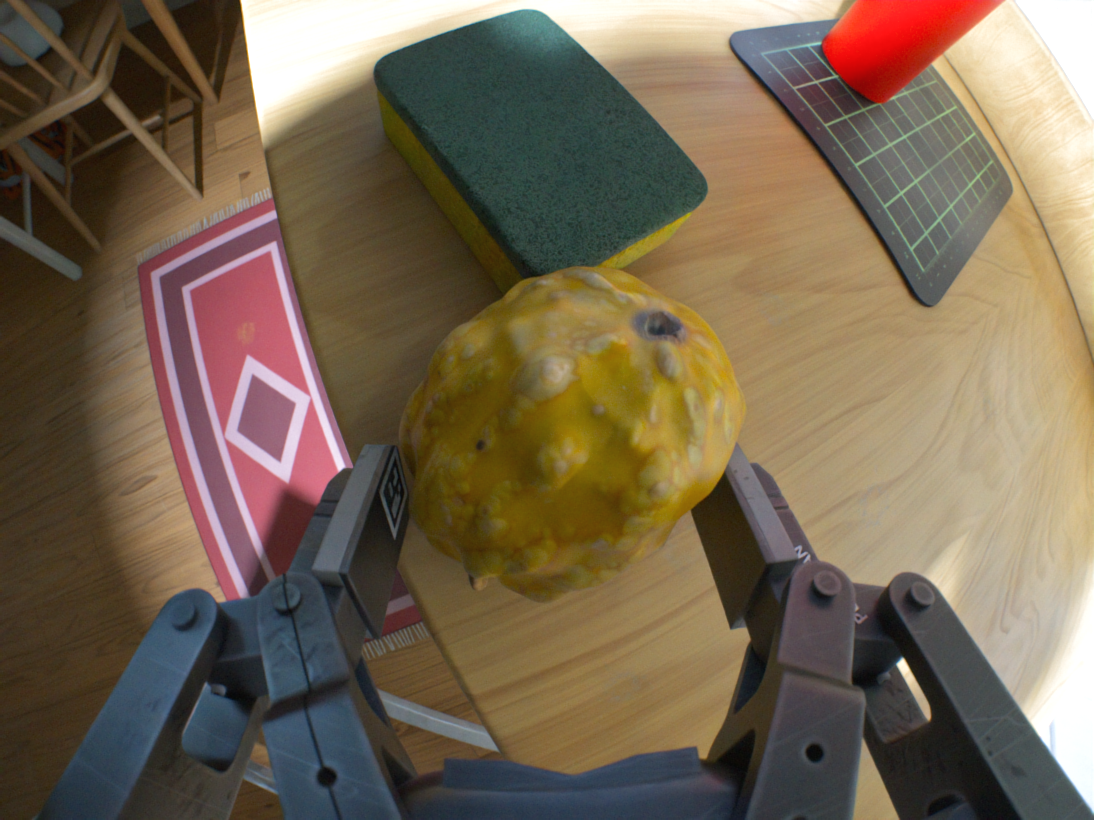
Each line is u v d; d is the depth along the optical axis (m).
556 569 0.076
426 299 0.133
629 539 0.072
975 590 0.163
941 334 0.177
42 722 0.670
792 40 0.187
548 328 0.074
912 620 0.054
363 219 0.133
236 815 0.757
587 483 0.068
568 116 0.115
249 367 0.949
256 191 1.008
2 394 0.777
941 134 0.207
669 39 0.170
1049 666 0.173
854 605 0.058
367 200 0.134
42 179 0.630
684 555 0.137
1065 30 0.166
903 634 0.053
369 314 0.129
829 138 0.176
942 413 0.169
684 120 0.162
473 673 0.120
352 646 0.067
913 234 0.179
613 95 0.119
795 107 0.175
